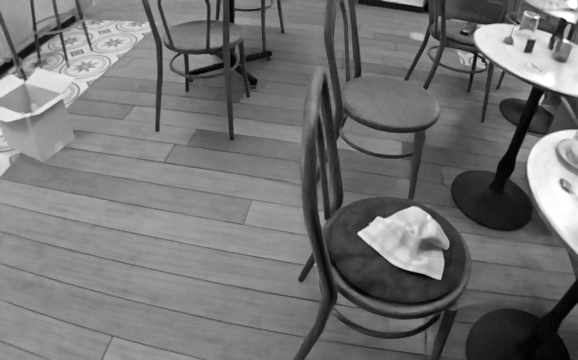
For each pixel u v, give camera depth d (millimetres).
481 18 3734
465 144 2271
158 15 3488
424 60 3038
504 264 1658
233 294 1509
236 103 2445
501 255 1694
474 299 1530
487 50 1420
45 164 1978
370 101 1656
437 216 1172
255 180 1964
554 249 1726
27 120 1817
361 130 2307
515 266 1654
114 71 2703
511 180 2043
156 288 1504
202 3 3733
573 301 1074
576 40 2709
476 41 1480
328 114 1077
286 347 1366
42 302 1410
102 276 1522
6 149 2051
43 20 2738
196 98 2470
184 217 1771
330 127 1098
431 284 995
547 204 834
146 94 2489
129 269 1556
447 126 2391
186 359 1310
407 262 1034
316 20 3498
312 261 1457
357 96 1678
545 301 1522
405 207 1185
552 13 1914
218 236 1706
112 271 1543
